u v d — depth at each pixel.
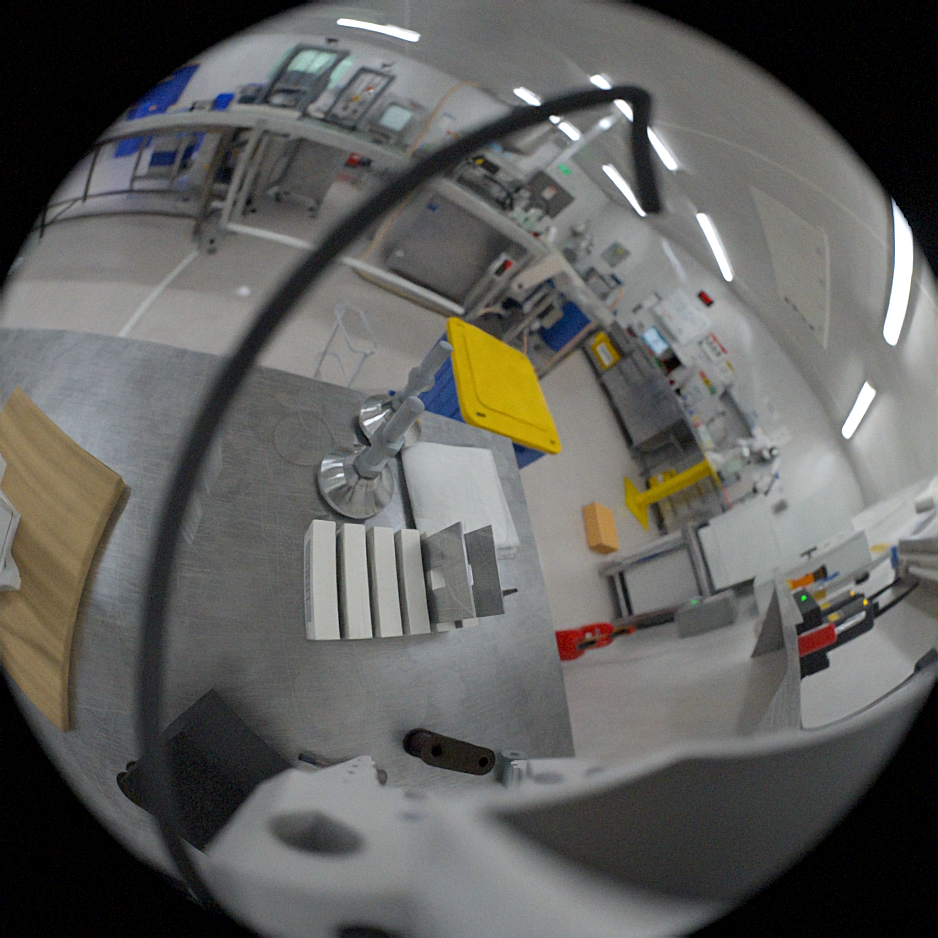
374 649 0.189
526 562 0.319
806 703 0.181
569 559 1.799
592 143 2.301
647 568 1.737
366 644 0.188
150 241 0.782
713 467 2.272
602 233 4.722
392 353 1.651
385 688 0.179
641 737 0.377
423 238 1.748
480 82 1.940
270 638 0.151
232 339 1.044
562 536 1.855
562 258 1.854
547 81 1.191
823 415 1.900
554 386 2.875
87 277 0.451
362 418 0.256
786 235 0.850
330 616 0.154
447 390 0.936
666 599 1.588
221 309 1.047
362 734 0.153
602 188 4.178
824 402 1.798
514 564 0.307
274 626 0.157
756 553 1.251
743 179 0.790
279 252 1.435
